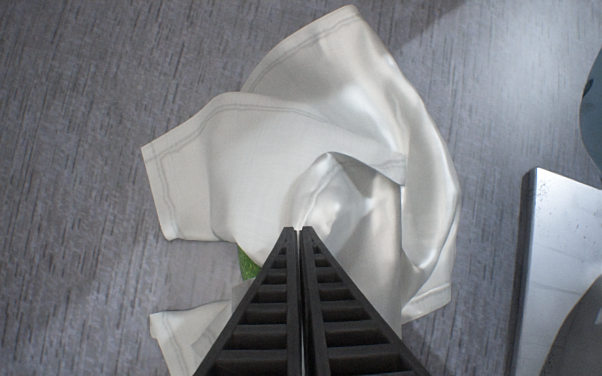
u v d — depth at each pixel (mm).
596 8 265
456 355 229
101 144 234
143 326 222
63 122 234
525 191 243
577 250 231
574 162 248
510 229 240
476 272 235
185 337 218
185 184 232
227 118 208
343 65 244
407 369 83
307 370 117
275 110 204
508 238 239
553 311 226
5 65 237
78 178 231
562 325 225
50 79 237
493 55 253
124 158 233
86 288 223
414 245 223
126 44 242
